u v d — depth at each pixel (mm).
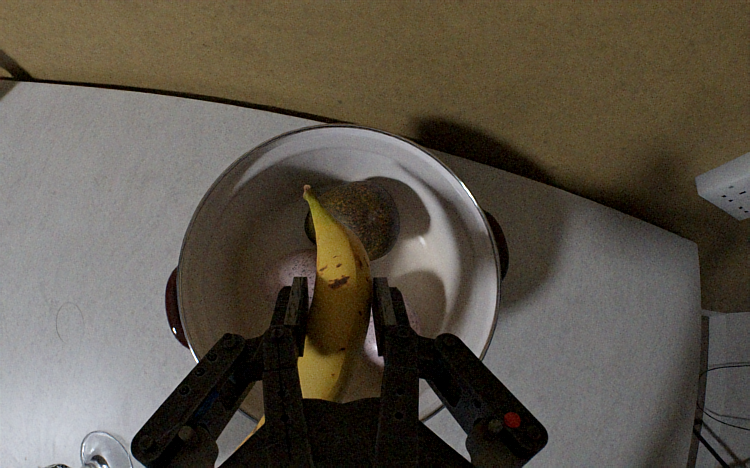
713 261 482
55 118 291
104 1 192
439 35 216
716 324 1134
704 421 982
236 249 250
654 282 345
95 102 308
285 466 58
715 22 112
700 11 112
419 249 305
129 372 228
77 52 264
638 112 220
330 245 154
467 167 348
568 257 334
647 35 149
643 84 190
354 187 238
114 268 256
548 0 159
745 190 211
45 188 262
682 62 153
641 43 157
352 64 268
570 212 353
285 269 229
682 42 139
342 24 223
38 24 206
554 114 265
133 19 220
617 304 325
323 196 249
